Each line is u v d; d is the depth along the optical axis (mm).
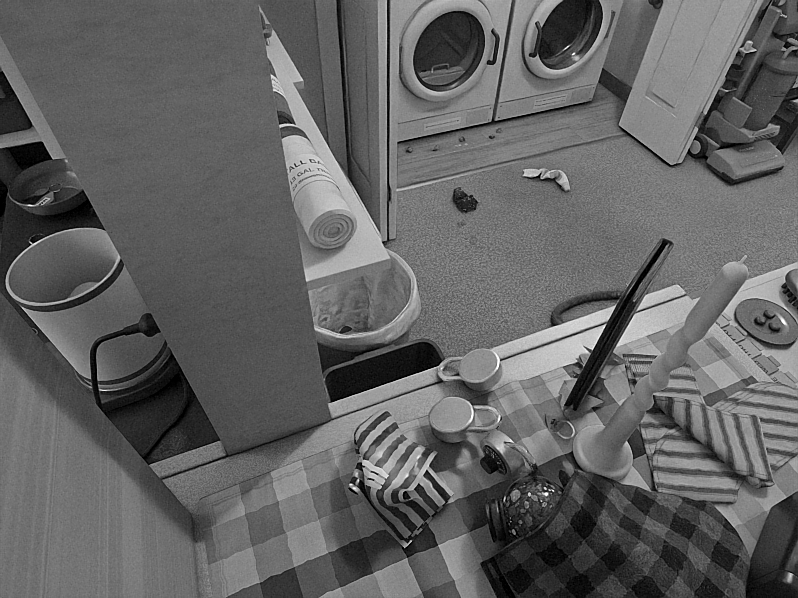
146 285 342
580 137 2605
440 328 1807
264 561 472
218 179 307
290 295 402
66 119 251
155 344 683
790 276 817
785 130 2691
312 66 1762
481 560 476
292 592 456
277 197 332
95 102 251
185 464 530
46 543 235
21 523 219
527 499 452
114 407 692
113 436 347
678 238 2132
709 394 594
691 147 2497
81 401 310
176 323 377
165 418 693
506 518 461
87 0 221
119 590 297
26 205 900
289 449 542
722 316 765
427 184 2331
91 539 279
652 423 566
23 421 242
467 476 527
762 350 760
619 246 2094
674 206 2266
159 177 291
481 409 538
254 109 284
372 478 476
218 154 295
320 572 467
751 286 843
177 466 528
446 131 2615
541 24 2293
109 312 596
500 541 469
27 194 964
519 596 441
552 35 2758
